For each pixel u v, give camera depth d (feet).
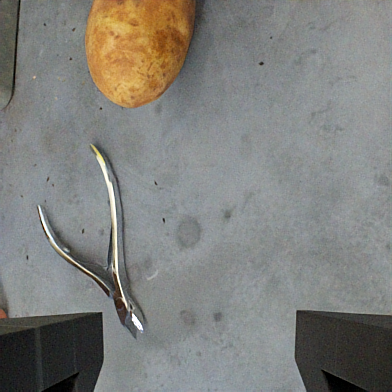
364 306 0.844
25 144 1.358
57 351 0.315
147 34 0.942
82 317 0.363
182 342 1.019
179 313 1.032
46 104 1.336
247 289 0.962
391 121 0.862
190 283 1.029
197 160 1.061
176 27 0.980
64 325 0.328
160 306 1.058
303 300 0.902
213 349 0.981
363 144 0.883
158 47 0.957
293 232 0.930
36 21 1.417
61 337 0.322
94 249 1.175
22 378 0.265
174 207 1.074
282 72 0.986
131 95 0.971
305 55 0.965
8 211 1.357
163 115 1.124
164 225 1.081
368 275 0.848
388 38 0.883
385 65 0.880
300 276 0.911
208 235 1.022
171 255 1.062
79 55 1.296
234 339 0.961
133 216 1.128
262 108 0.998
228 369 0.958
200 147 1.061
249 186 0.990
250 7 1.045
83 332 0.364
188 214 1.054
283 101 0.977
